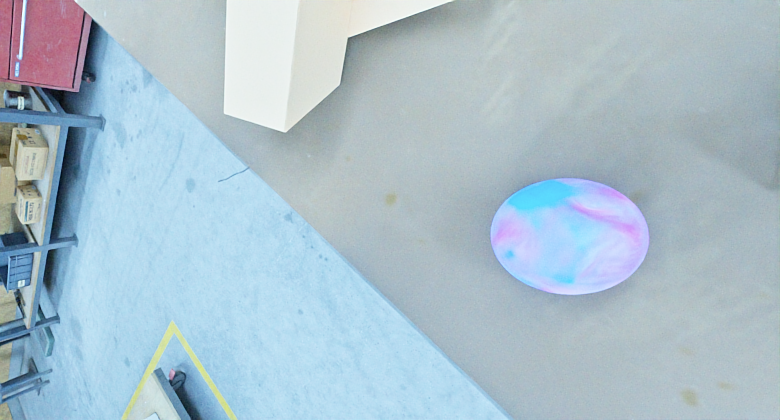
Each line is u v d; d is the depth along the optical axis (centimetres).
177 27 24.4
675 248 10.5
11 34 154.9
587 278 9.4
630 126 10.7
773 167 9.1
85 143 219.0
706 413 10.5
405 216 15.6
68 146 237.5
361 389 108.8
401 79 15.0
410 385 98.1
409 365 97.5
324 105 17.6
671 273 10.6
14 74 165.0
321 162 18.2
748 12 9.1
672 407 10.9
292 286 122.0
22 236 247.0
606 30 10.8
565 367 12.6
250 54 15.1
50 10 157.0
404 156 15.3
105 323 234.6
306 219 19.3
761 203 9.3
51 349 321.6
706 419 10.5
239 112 16.7
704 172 9.9
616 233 9.0
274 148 20.1
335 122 17.3
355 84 16.4
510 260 10.7
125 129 184.1
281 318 127.4
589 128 11.3
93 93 203.0
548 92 11.9
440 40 13.8
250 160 21.5
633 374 11.4
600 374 11.9
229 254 141.9
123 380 227.2
